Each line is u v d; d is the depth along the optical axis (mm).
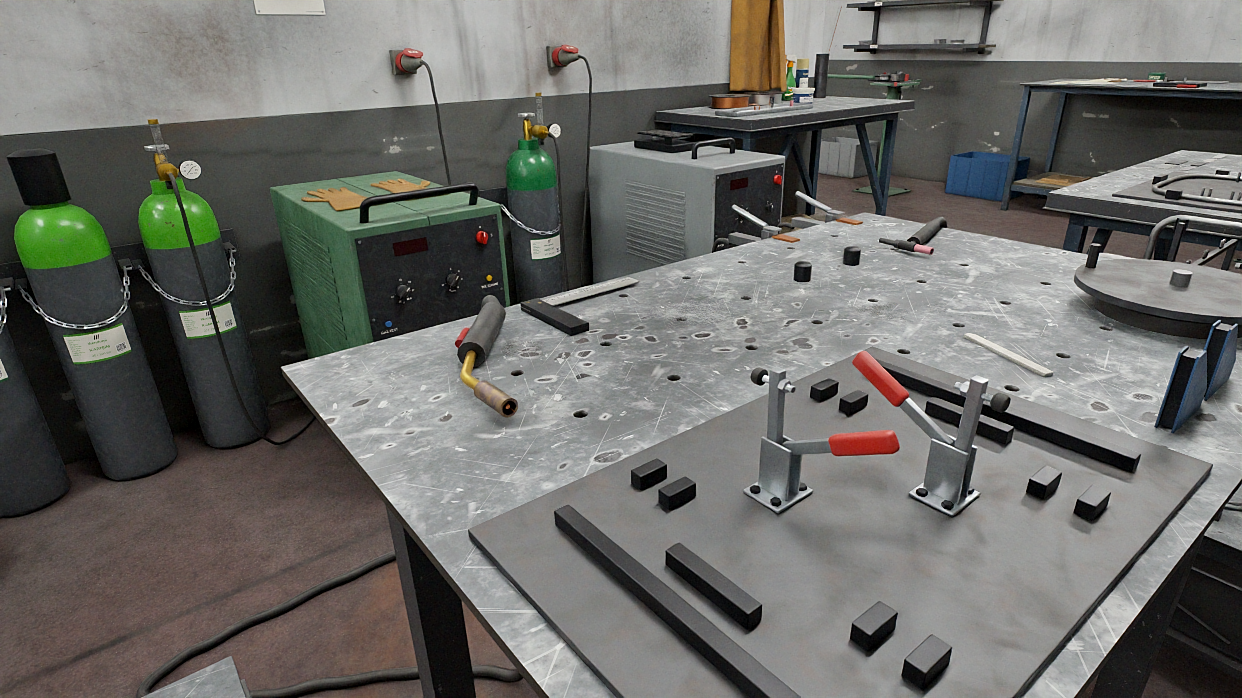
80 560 1807
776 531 534
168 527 1925
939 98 6007
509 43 2720
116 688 1441
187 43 2092
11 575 1760
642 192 2712
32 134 1939
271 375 2540
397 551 933
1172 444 649
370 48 2413
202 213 2051
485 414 728
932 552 509
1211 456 630
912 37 6048
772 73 3569
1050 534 524
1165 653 1470
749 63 3471
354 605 1642
